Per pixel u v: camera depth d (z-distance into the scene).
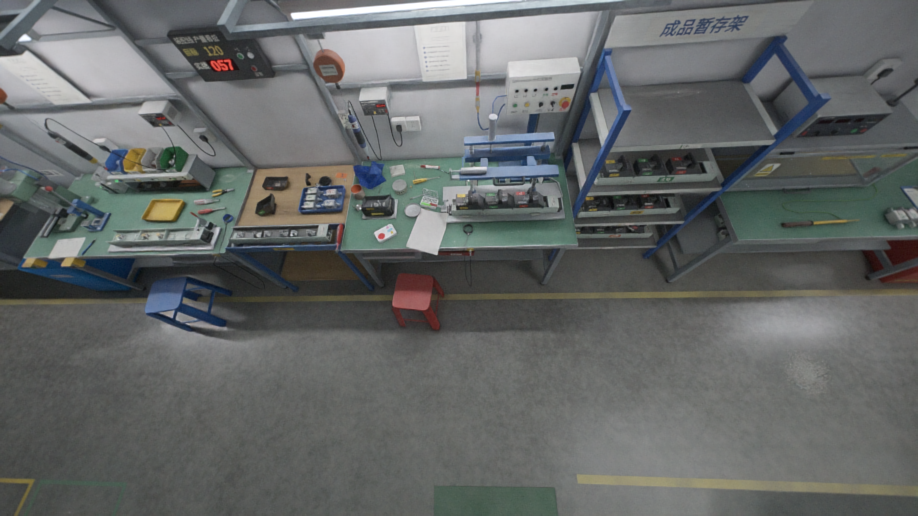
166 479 2.245
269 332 2.652
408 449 2.205
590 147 2.026
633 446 2.109
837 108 1.566
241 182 2.323
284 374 2.493
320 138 2.133
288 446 2.273
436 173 2.214
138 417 2.442
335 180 2.286
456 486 2.088
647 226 2.476
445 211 2.024
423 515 2.040
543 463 2.108
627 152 1.985
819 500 1.920
